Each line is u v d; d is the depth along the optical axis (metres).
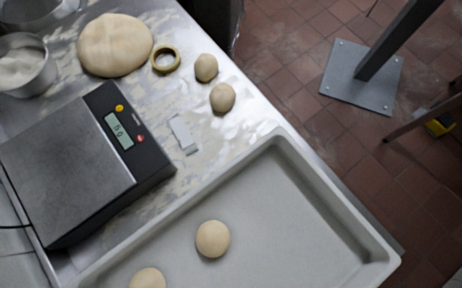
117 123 0.643
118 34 0.766
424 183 1.557
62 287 0.547
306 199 0.665
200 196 0.647
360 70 1.689
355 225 0.594
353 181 1.567
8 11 1.066
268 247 0.630
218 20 1.420
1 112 0.766
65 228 0.554
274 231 0.642
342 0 2.019
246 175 0.687
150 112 0.760
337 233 0.638
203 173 0.700
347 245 0.629
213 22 1.441
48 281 0.560
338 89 1.751
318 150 1.632
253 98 0.771
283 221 0.649
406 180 1.564
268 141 0.645
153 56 0.794
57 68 0.806
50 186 0.583
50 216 0.562
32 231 0.581
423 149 1.625
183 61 0.815
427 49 1.864
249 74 1.813
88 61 0.760
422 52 1.856
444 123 1.550
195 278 0.610
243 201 0.666
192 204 0.660
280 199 0.666
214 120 0.749
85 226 0.582
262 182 0.681
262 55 1.863
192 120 0.750
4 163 0.602
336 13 1.978
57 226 0.555
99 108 0.658
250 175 0.687
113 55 0.751
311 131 1.672
